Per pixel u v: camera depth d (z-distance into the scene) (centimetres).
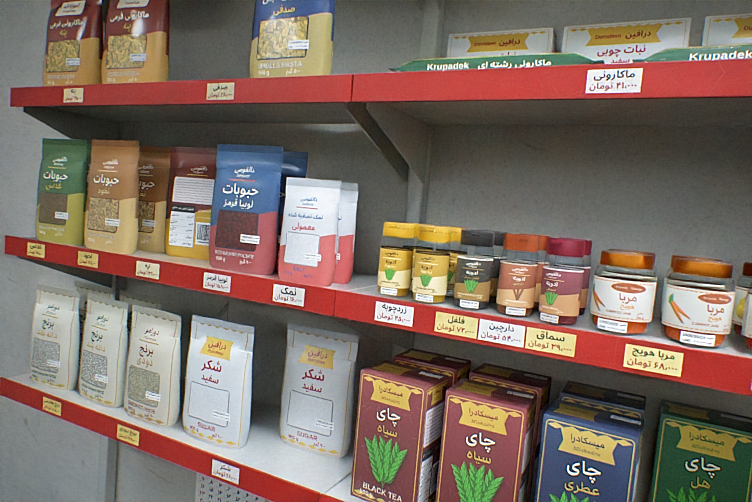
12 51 160.9
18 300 162.9
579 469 66.3
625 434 63.8
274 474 86.2
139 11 100.5
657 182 84.4
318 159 112.0
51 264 122.2
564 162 90.4
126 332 106.1
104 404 106.6
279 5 85.3
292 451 94.7
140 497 138.7
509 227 94.8
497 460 71.2
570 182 90.1
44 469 159.4
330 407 92.7
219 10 122.7
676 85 58.6
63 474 155.5
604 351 62.5
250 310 121.1
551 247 67.5
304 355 95.9
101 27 108.7
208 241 103.9
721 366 57.4
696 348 61.0
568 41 83.4
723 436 69.1
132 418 102.6
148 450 96.8
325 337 95.1
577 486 66.5
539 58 67.1
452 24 98.4
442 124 96.1
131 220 102.4
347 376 92.4
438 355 92.3
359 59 107.1
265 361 119.6
